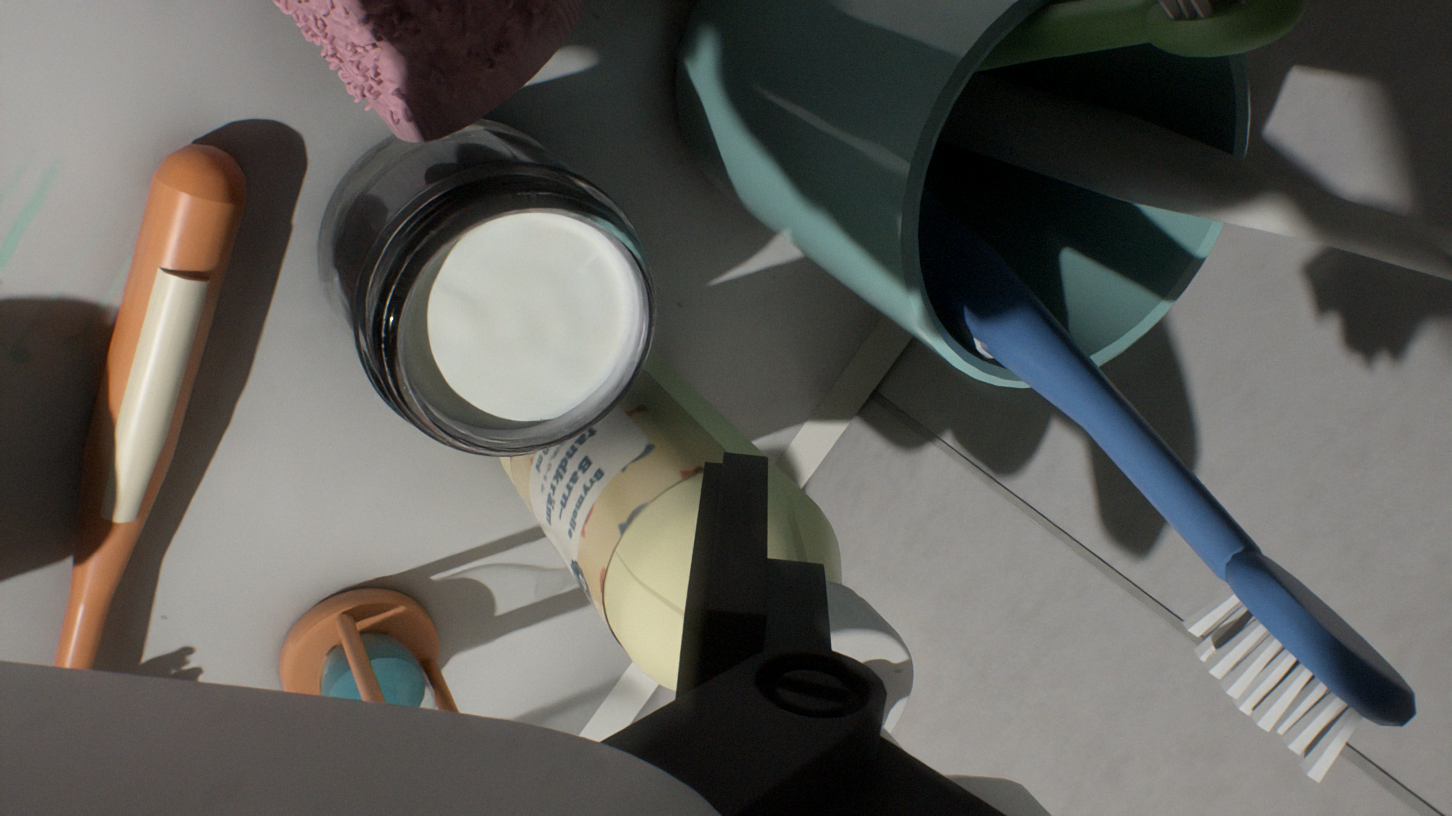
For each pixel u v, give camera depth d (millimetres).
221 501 272
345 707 78
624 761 76
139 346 235
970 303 221
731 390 325
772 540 227
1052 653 269
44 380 244
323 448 278
